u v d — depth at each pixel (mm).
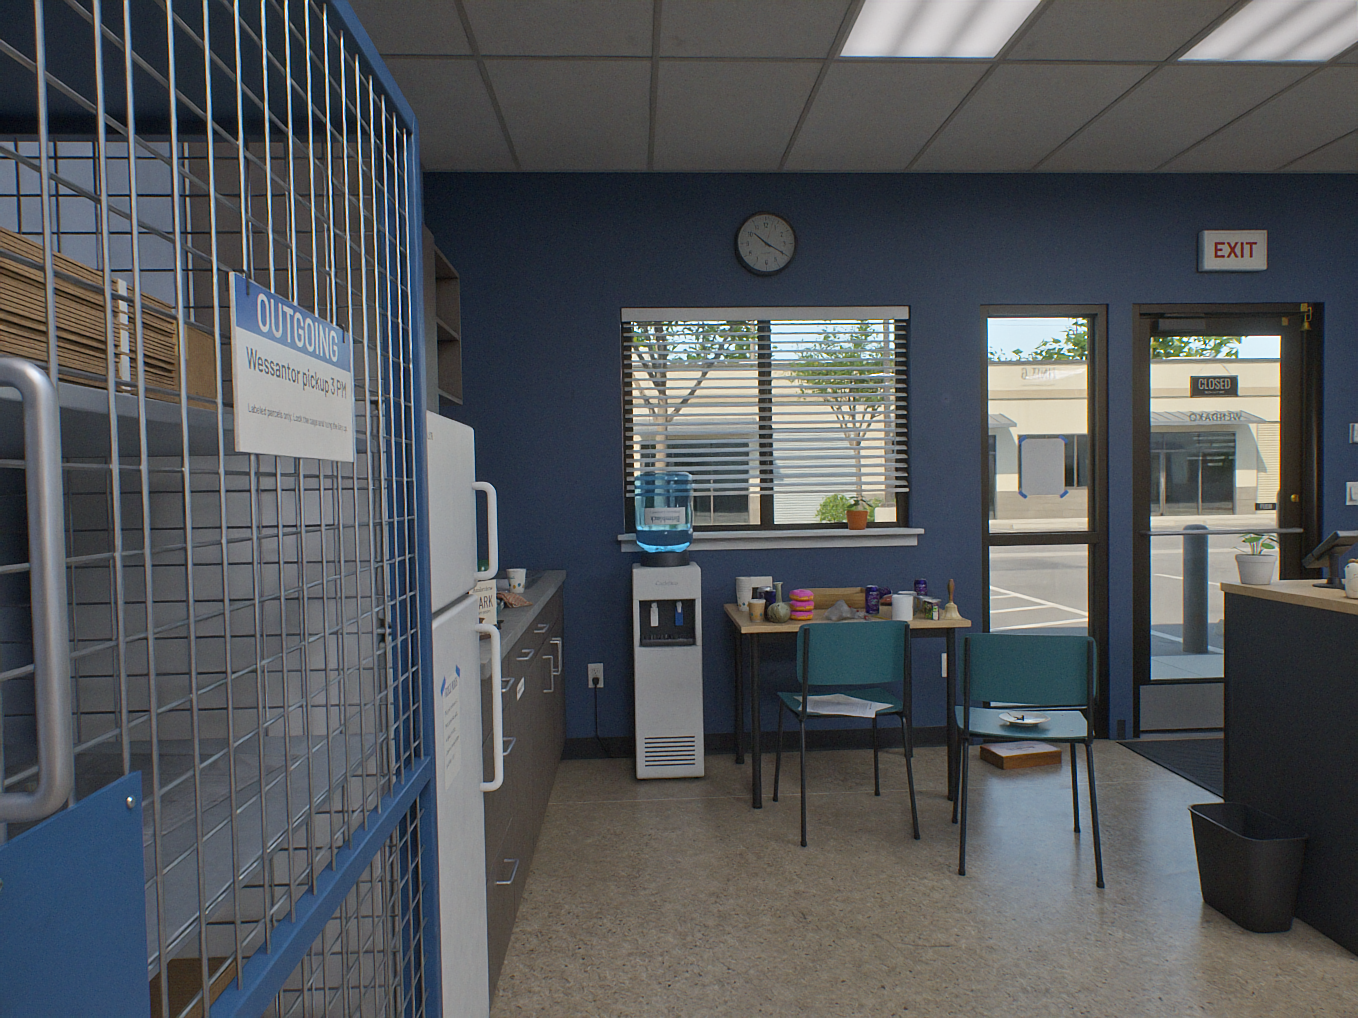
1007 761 3965
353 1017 900
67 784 367
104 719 1343
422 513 1197
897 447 4322
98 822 471
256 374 676
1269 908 2490
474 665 1844
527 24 2844
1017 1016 2135
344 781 1049
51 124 1169
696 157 4016
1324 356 4392
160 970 540
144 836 854
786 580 4276
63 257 609
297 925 737
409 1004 1233
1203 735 4434
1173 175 4319
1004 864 2986
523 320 4166
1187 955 2395
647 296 4195
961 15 2833
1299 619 2553
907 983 2285
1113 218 4309
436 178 4123
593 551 4220
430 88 3283
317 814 1366
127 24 521
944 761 4103
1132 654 4385
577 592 4222
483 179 4135
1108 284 4318
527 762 2768
